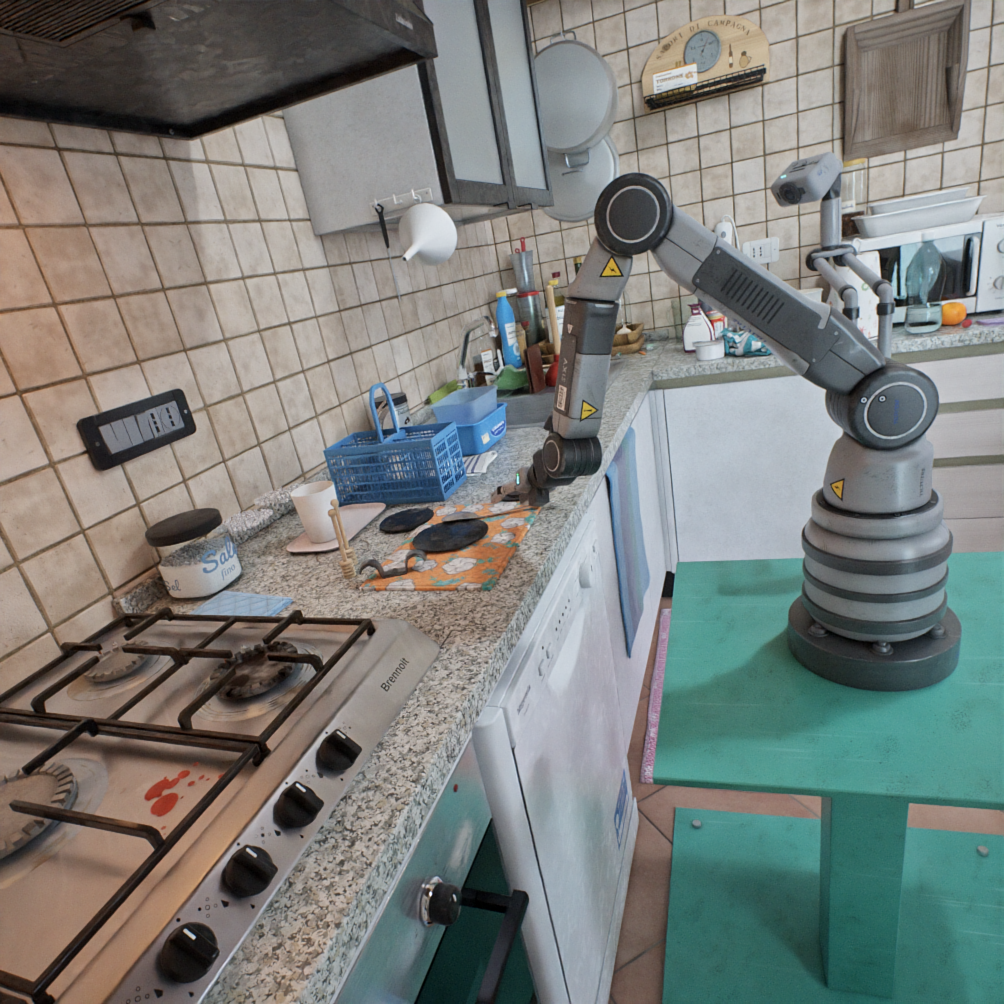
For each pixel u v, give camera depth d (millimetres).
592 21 2177
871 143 2064
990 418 1793
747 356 1937
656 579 2074
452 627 790
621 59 2194
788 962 1163
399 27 861
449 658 729
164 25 714
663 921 1290
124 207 1028
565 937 929
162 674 715
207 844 483
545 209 2462
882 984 1071
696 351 2014
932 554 745
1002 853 1274
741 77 1954
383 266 1777
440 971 618
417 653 719
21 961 429
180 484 1118
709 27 2065
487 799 742
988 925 1157
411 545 1044
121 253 1020
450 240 1388
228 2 701
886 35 1928
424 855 598
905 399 703
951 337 1726
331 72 990
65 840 527
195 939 405
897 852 952
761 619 986
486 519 1088
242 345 1265
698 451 2093
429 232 1356
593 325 740
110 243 1003
